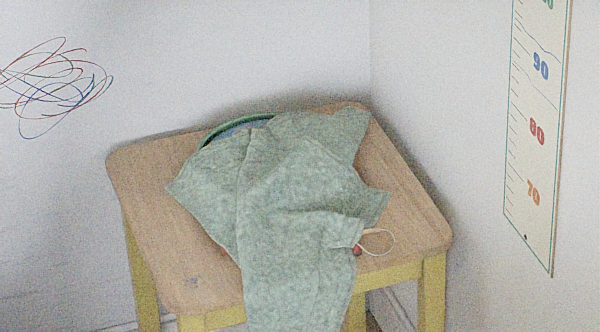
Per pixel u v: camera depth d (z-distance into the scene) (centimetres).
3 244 253.2
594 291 195.9
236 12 246.3
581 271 198.4
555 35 187.8
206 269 223.3
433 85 235.0
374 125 254.8
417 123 246.4
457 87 225.4
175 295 218.4
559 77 189.6
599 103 181.8
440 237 230.7
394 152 248.6
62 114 243.9
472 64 217.6
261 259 221.7
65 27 235.5
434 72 233.3
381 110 262.7
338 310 225.7
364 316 284.5
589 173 189.0
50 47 236.4
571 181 194.7
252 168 233.5
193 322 219.9
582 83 184.9
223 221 228.8
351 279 224.1
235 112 257.1
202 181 234.9
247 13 247.2
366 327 289.8
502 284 226.9
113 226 260.1
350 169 237.1
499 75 209.1
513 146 208.9
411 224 233.1
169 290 219.2
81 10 234.9
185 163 239.0
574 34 183.9
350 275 223.8
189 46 246.3
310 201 232.1
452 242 231.8
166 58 245.8
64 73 239.9
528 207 209.0
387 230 231.4
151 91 248.2
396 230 231.8
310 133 242.7
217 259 225.2
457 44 221.3
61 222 255.4
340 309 225.8
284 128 244.1
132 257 255.2
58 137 246.0
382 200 237.2
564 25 184.7
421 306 238.8
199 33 245.7
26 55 235.4
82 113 245.3
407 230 231.9
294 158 232.3
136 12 239.0
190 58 247.6
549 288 210.0
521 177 208.8
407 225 232.9
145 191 238.4
